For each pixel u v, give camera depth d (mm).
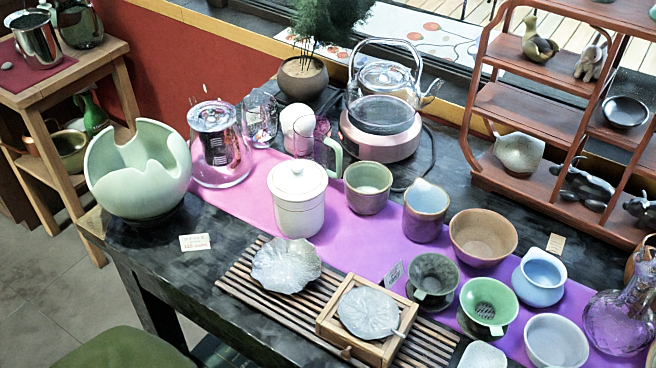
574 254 883
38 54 1451
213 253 883
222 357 1312
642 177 965
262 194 980
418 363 733
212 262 870
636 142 777
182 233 914
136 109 1764
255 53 1356
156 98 1755
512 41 873
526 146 917
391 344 714
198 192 983
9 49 1574
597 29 713
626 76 1201
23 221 2020
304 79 1065
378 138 995
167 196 840
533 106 908
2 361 1667
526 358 750
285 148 1064
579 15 714
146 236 909
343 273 855
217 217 940
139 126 915
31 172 1727
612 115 817
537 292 772
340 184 999
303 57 1059
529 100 920
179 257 877
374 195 888
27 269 1919
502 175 966
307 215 861
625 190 999
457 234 876
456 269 795
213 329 930
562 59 834
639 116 804
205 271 857
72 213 1720
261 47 1331
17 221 1973
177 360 958
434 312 802
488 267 825
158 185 821
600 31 712
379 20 1387
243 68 1417
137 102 1841
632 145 773
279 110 1141
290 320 793
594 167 1007
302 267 843
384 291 774
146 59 1654
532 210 954
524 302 796
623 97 824
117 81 1673
